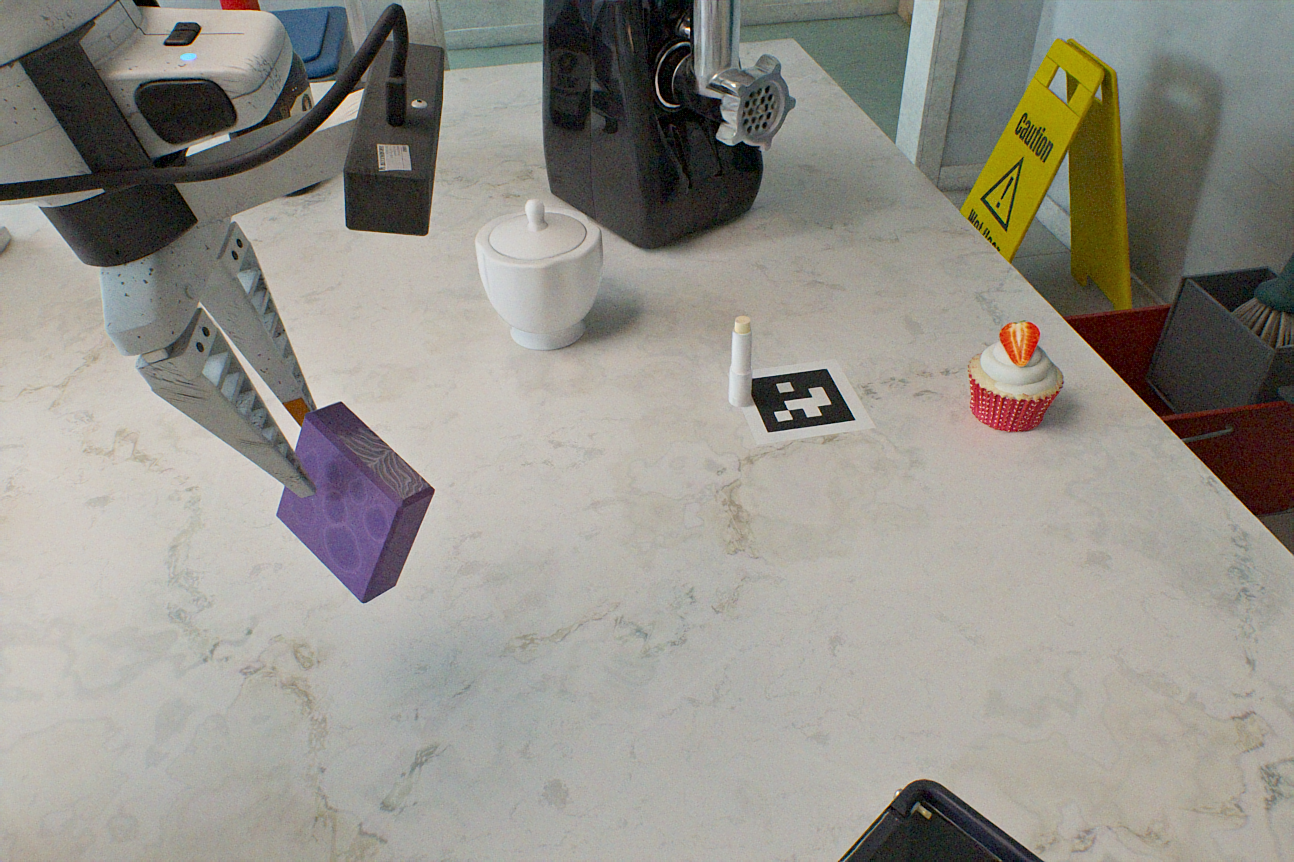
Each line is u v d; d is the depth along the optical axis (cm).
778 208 105.5
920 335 86.0
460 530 68.9
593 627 61.8
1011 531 67.3
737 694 57.6
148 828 52.2
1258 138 176.7
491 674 59.3
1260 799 51.7
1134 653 59.1
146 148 36.3
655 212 94.1
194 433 78.3
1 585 66.1
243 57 36.0
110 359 86.8
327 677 59.4
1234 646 59.3
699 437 76.0
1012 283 92.3
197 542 68.7
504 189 111.1
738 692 57.7
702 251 98.7
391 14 35.2
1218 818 50.9
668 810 52.1
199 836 51.8
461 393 81.4
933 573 64.5
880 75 335.8
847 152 116.2
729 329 87.6
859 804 52.1
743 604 62.9
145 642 61.9
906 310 89.2
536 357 85.1
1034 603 62.3
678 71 90.6
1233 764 53.3
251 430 44.9
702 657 59.8
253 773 54.5
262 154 34.0
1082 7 224.2
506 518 69.7
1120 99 214.6
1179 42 194.0
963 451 73.9
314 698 58.3
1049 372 73.5
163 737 56.5
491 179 113.3
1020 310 88.7
